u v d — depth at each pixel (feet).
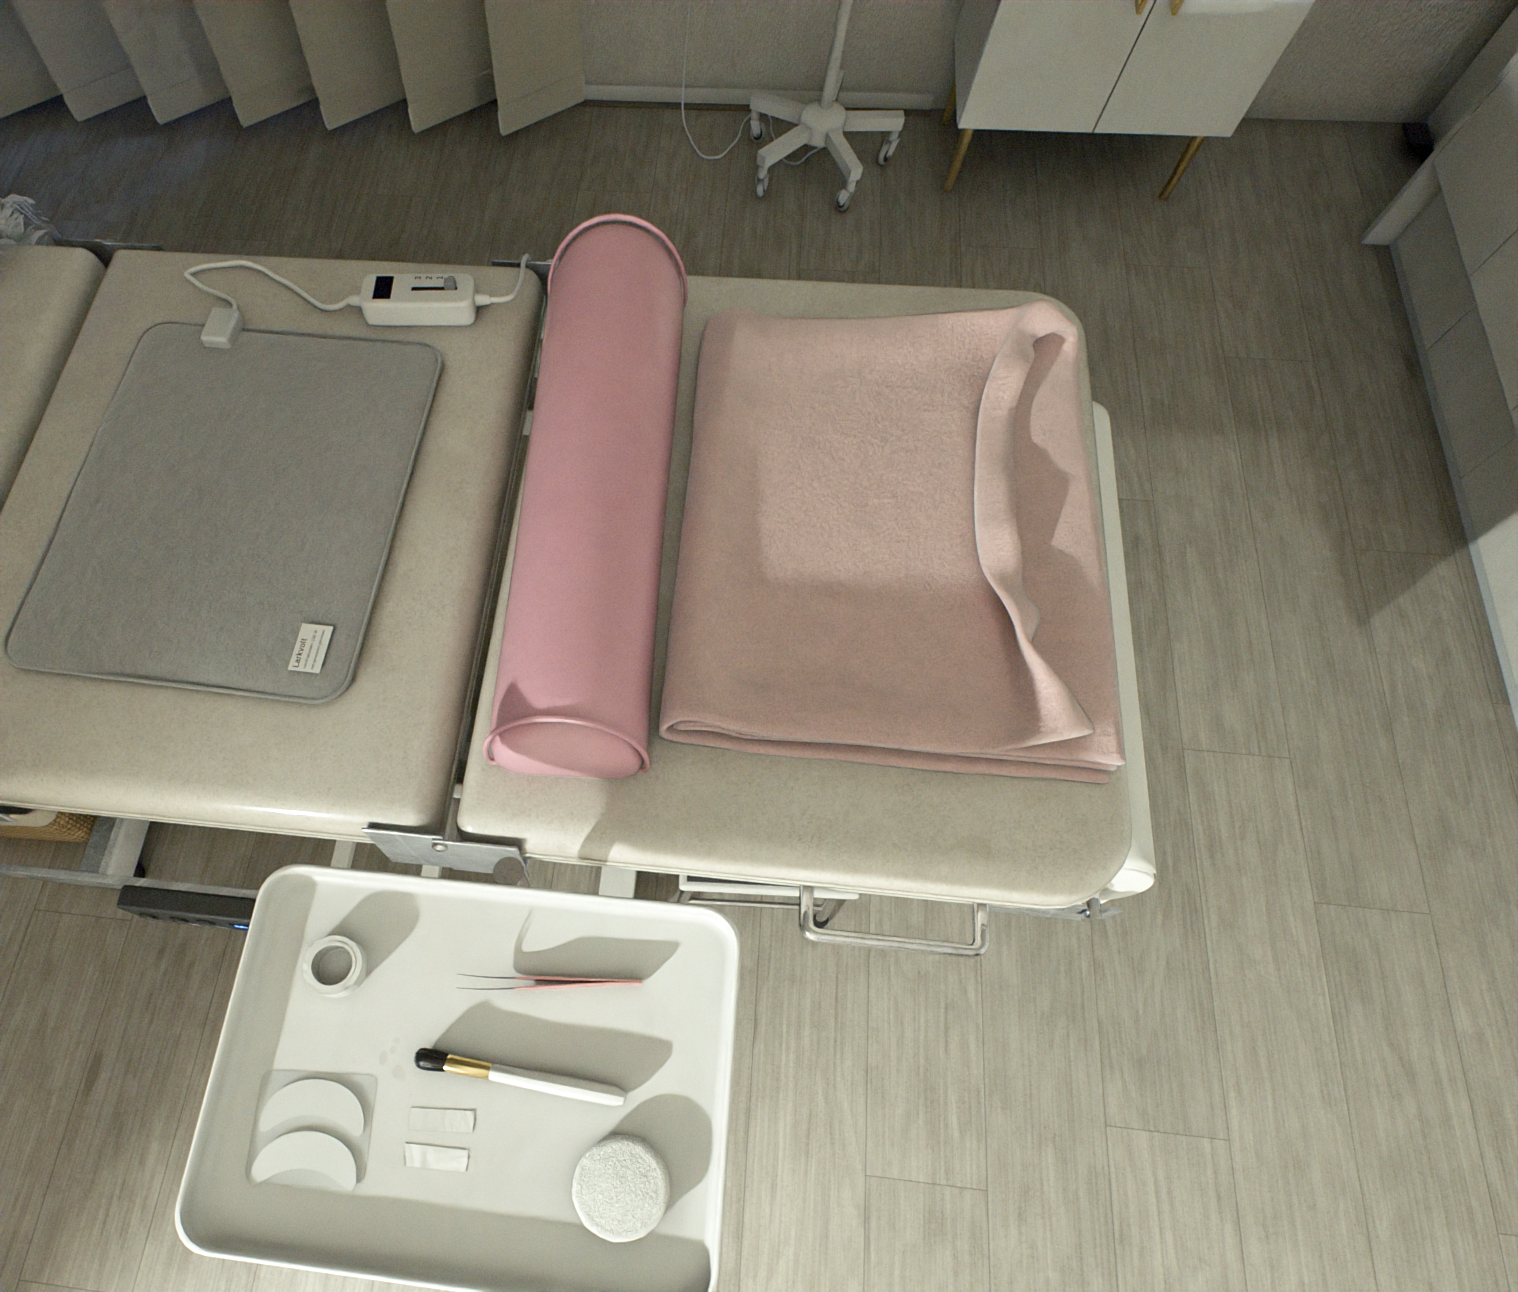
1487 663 4.344
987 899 1.951
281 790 2.003
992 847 1.883
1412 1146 3.602
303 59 5.894
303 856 4.254
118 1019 4.014
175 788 2.021
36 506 2.319
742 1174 3.673
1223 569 4.596
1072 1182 3.609
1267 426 4.906
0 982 4.099
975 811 1.911
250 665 2.078
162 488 2.276
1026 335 2.200
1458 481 4.685
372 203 5.862
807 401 2.263
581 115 6.085
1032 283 5.358
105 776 2.036
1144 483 4.807
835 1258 3.549
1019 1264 3.513
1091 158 5.719
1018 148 5.781
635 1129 1.380
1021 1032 3.825
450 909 1.518
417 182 5.916
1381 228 5.255
